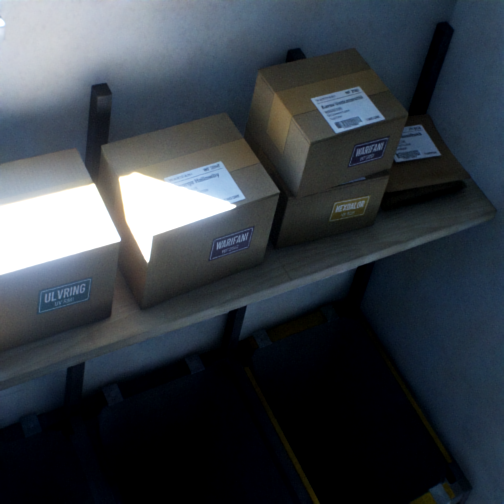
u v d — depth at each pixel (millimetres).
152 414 1785
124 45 1285
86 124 1331
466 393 1792
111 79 1308
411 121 1615
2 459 1606
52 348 1183
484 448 1773
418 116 1641
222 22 1361
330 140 1303
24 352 1168
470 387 1779
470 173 1680
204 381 1814
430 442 1829
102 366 1694
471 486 1777
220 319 1816
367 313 2041
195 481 1988
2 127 1252
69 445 1619
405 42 1625
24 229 1130
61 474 1676
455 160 1573
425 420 1848
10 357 1158
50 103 1273
